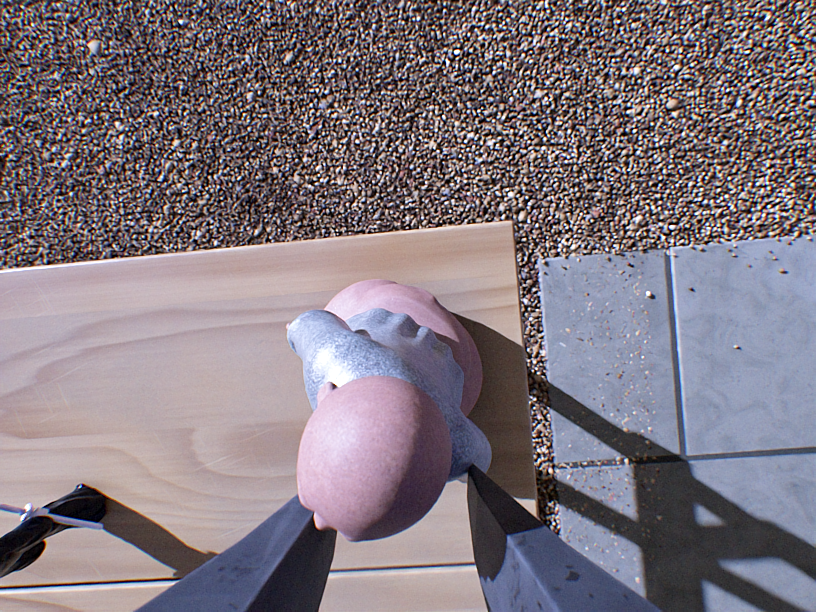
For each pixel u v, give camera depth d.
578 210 0.950
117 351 0.222
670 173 0.944
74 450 0.225
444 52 0.966
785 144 0.929
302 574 0.085
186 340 0.220
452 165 0.963
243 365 0.219
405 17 0.963
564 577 0.071
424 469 0.077
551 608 0.066
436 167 0.972
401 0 0.965
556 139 0.950
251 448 0.219
